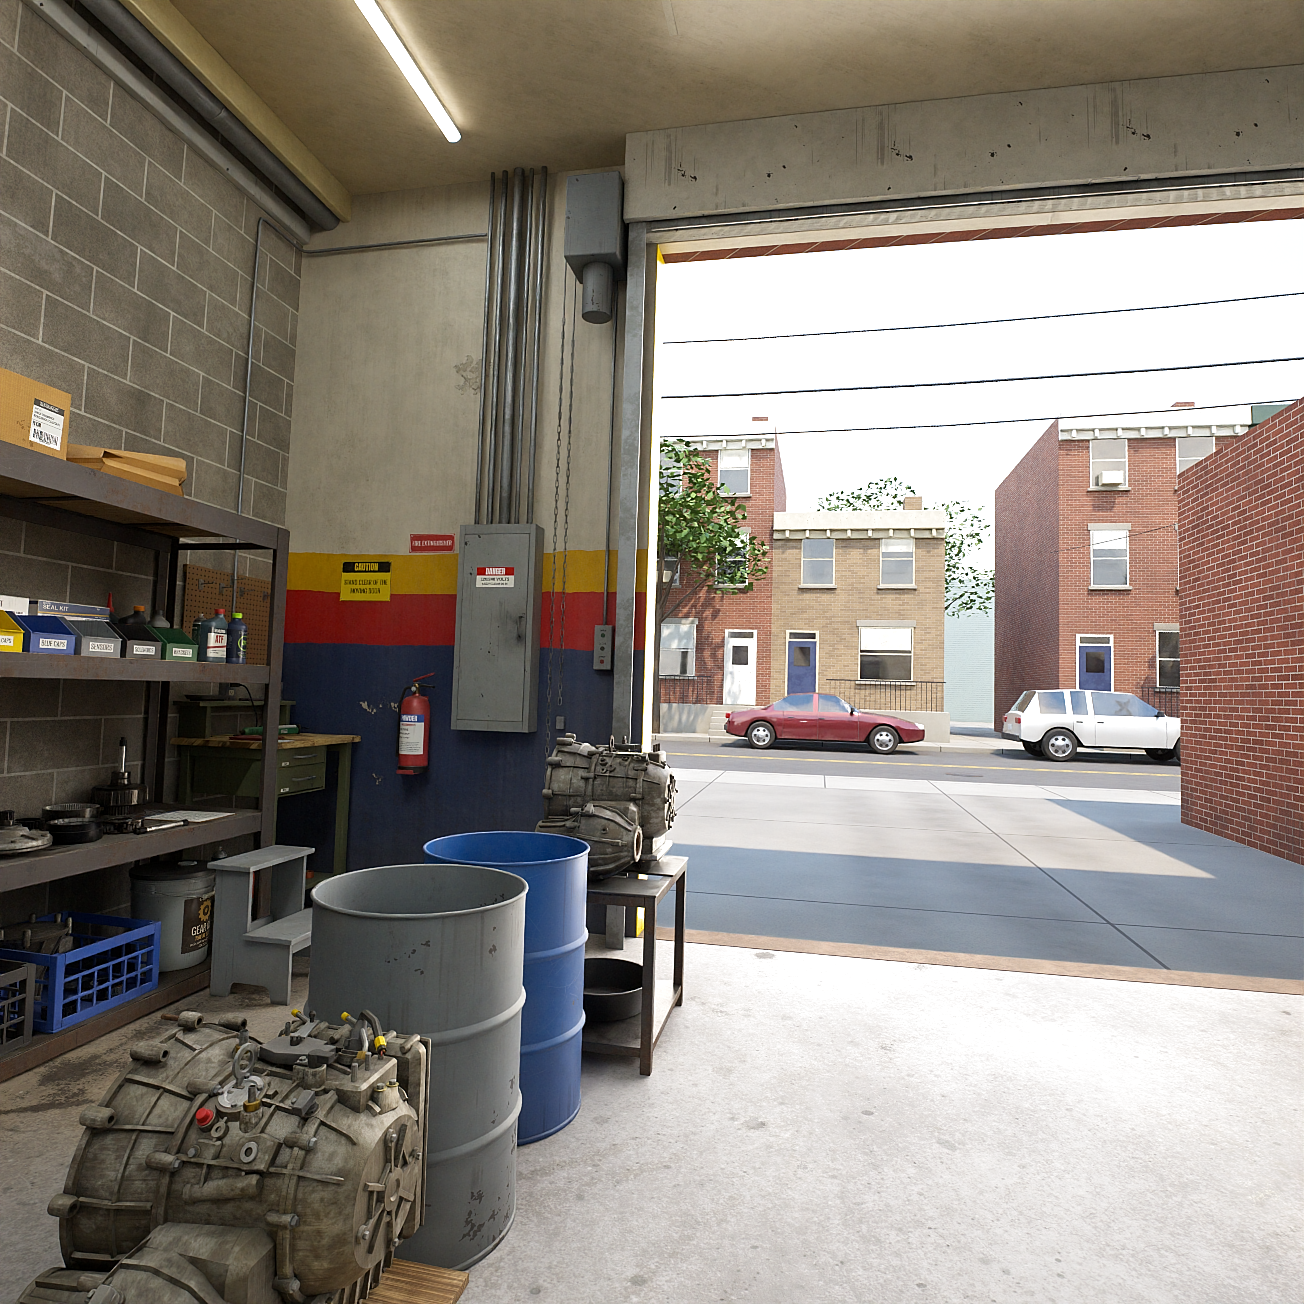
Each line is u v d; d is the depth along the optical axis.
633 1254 1.705
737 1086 2.463
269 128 3.842
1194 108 3.438
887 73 3.527
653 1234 1.771
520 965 1.828
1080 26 3.231
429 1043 1.508
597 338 4.182
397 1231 1.340
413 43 3.435
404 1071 1.459
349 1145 1.244
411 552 4.314
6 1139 2.030
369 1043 1.487
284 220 4.355
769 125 3.822
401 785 4.239
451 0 3.209
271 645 3.436
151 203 3.536
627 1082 2.469
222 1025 1.516
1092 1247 1.756
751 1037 2.822
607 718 4.036
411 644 4.281
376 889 2.019
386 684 4.295
